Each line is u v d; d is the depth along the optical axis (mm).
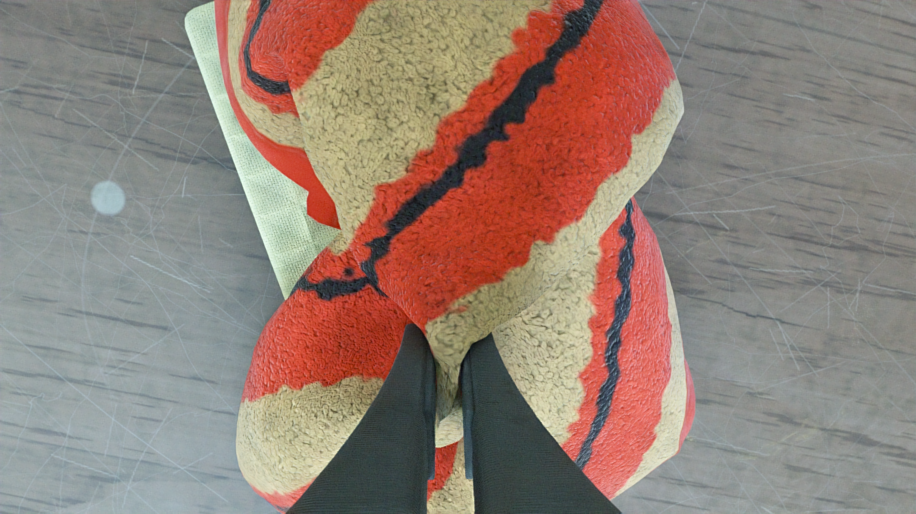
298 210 122
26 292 152
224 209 151
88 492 160
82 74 145
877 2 149
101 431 157
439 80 91
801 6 149
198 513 162
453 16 91
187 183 149
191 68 146
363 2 88
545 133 96
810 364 162
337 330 113
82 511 160
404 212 96
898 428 166
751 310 159
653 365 118
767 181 155
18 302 152
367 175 93
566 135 96
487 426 78
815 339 161
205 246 152
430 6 90
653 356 117
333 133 90
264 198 122
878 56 151
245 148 120
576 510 65
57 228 150
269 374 115
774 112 152
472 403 83
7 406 156
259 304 154
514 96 94
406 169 94
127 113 147
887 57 151
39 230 150
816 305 160
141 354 155
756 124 152
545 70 95
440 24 90
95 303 153
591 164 97
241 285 153
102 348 154
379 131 91
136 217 150
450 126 93
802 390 163
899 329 162
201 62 118
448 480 118
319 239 123
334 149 91
